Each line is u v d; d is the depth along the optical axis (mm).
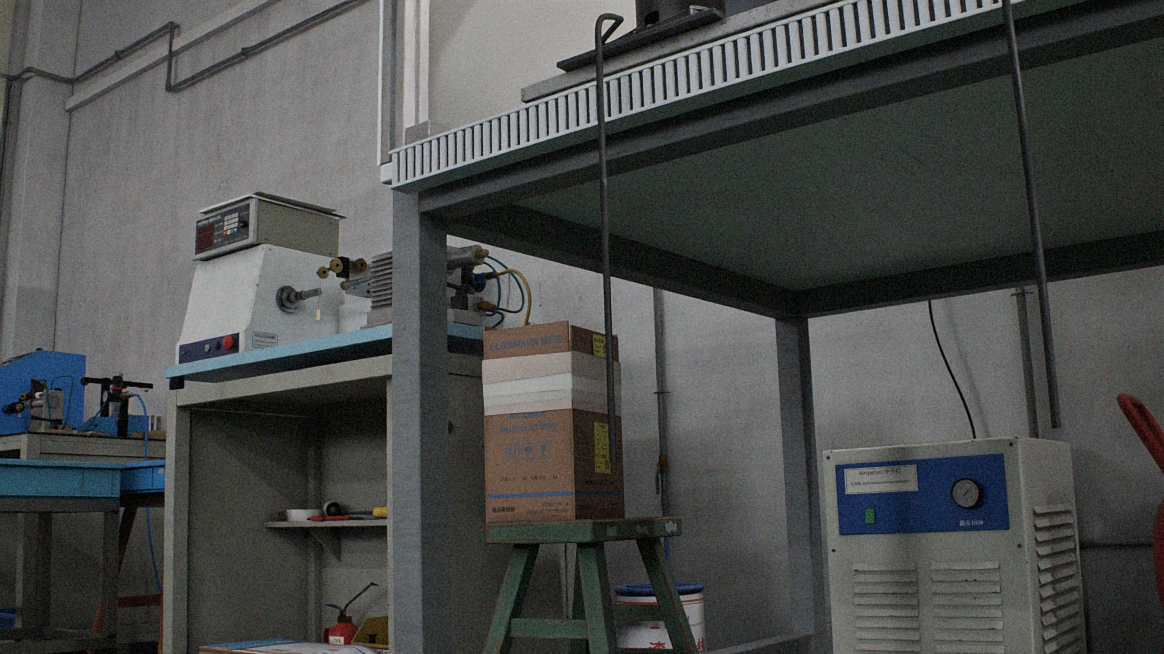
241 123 4488
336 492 2845
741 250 1613
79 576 3219
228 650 2376
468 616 2063
